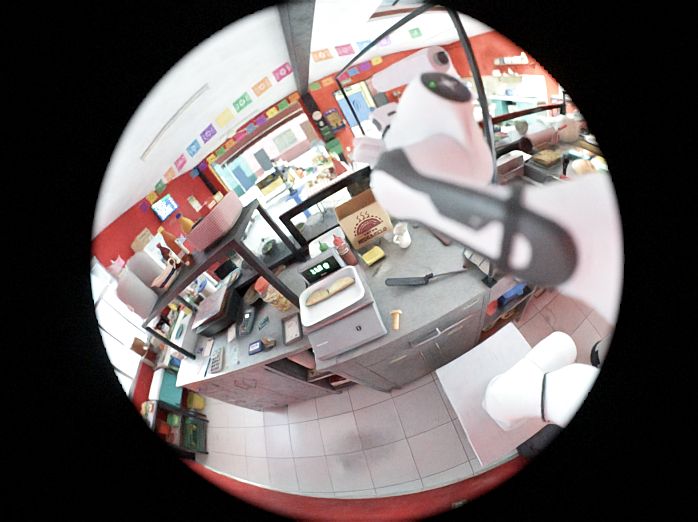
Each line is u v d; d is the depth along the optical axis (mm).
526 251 102
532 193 96
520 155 877
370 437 1101
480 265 631
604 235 55
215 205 693
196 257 797
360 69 3843
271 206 6272
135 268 740
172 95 840
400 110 226
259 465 1085
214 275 3353
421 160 193
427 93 166
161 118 999
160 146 1473
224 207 705
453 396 570
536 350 289
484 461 344
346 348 668
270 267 1250
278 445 1227
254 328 992
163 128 1179
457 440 854
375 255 931
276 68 1846
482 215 124
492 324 1127
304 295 810
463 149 198
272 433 1333
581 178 73
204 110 1657
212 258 640
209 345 1055
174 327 1929
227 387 1030
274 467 1057
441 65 254
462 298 633
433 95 164
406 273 820
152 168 1767
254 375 948
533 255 97
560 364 226
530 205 95
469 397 539
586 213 64
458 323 778
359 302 690
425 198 175
